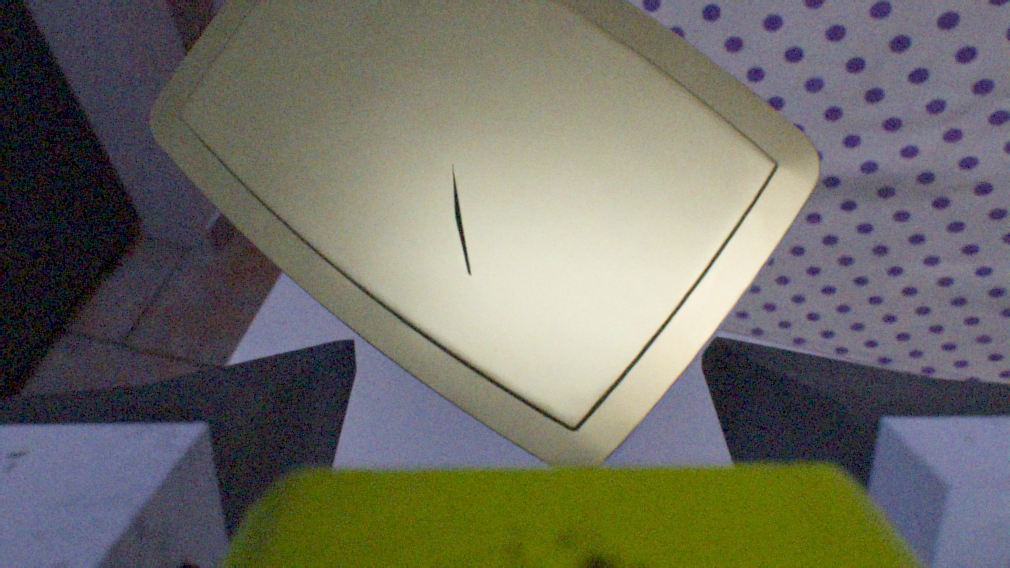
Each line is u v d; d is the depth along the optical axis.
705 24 0.329
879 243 0.397
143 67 1.204
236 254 1.539
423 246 0.111
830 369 0.095
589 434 0.104
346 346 0.124
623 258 0.106
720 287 0.104
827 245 0.408
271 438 0.085
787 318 0.462
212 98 0.122
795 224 0.403
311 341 0.475
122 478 0.060
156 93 1.248
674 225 0.105
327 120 0.118
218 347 1.397
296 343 0.474
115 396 0.082
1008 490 0.058
